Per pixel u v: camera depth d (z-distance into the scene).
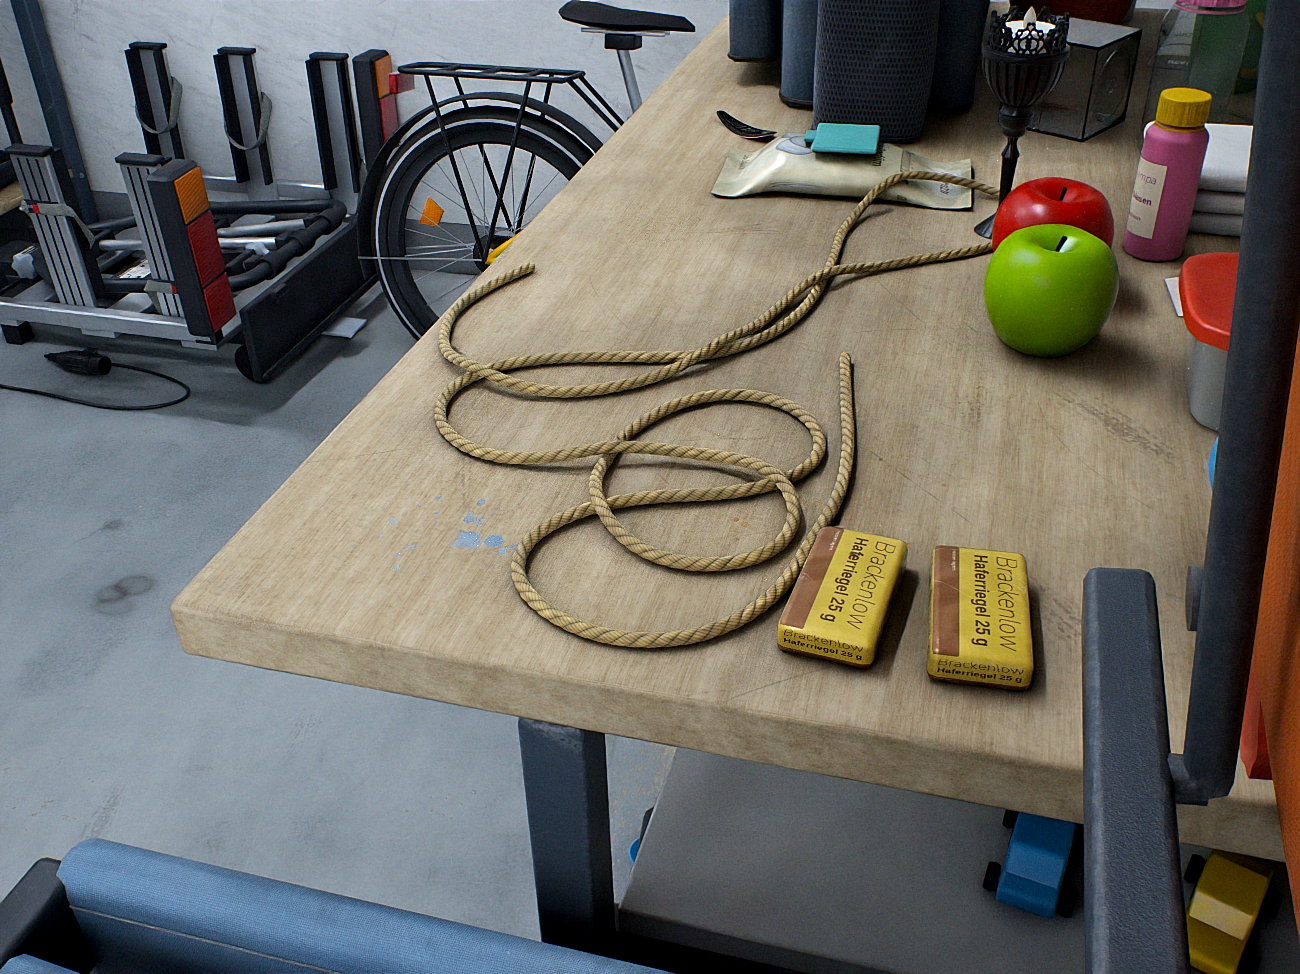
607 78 2.450
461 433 0.652
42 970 0.510
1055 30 0.770
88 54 2.742
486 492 0.605
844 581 0.515
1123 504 0.586
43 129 2.884
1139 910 0.266
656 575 0.548
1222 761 0.292
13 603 1.828
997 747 0.457
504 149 2.593
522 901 1.369
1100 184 0.938
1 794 1.516
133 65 2.597
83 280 2.152
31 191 2.069
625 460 0.627
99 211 2.969
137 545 1.944
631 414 0.665
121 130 2.827
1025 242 0.684
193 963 0.549
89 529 1.983
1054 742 0.459
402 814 1.476
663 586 0.541
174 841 1.449
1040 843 0.608
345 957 0.515
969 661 0.476
